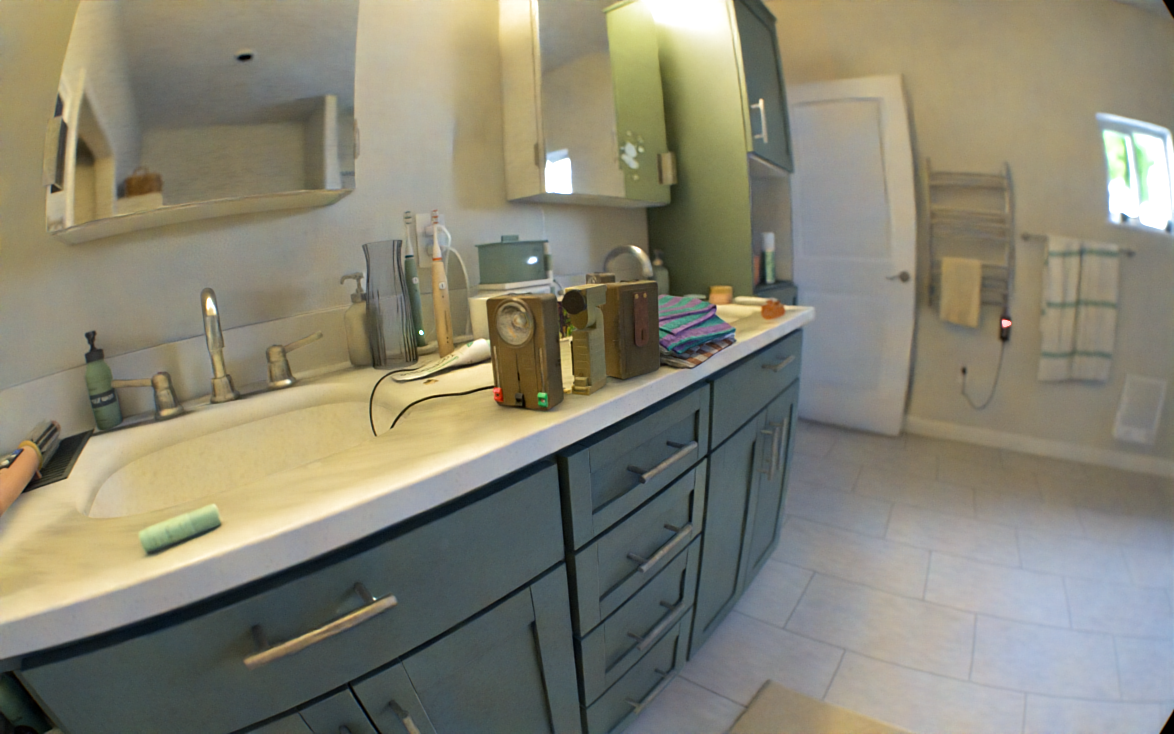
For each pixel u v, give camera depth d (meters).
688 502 0.735
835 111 1.959
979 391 1.838
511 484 0.430
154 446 0.429
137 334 0.498
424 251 0.885
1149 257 0.865
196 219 0.548
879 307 2.076
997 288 1.668
